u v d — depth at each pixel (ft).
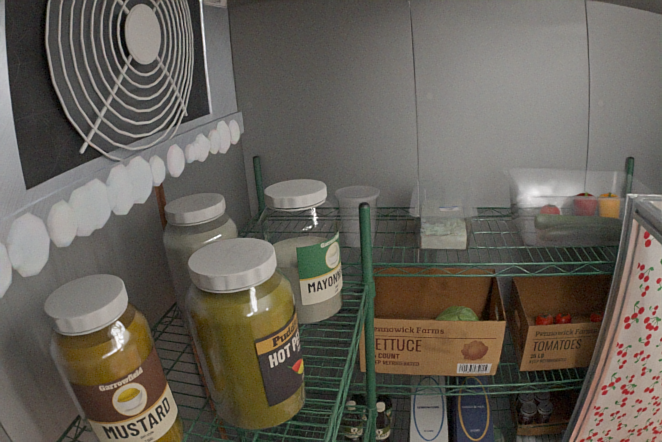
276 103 4.712
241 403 1.887
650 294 2.780
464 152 4.514
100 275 1.762
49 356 2.056
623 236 2.653
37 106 0.901
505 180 4.528
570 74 3.940
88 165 1.080
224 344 1.764
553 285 4.551
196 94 1.765
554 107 4.116
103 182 1.124
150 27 1.223
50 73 0.878
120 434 1.583
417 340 3.978
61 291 1.630
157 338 2.922
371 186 4.860
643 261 2.703
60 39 0.917
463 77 4.223
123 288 1.651
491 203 4.655
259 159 4.897
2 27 0.696
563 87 4.012
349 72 4.440
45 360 2.018
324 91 4.566
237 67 4.634
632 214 2.499
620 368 3.070
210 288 1.732
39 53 0.876
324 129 4.723
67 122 1.024
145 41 1.207
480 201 4.673
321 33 4.334
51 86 0.943
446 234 3.631
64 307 1.502
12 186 0.802
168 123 1.516
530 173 4.438
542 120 4.199
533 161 4.383
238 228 4.915
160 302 3.318
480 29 3.993
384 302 5.095
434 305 4.966
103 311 1.502
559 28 3.783
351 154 4.769
